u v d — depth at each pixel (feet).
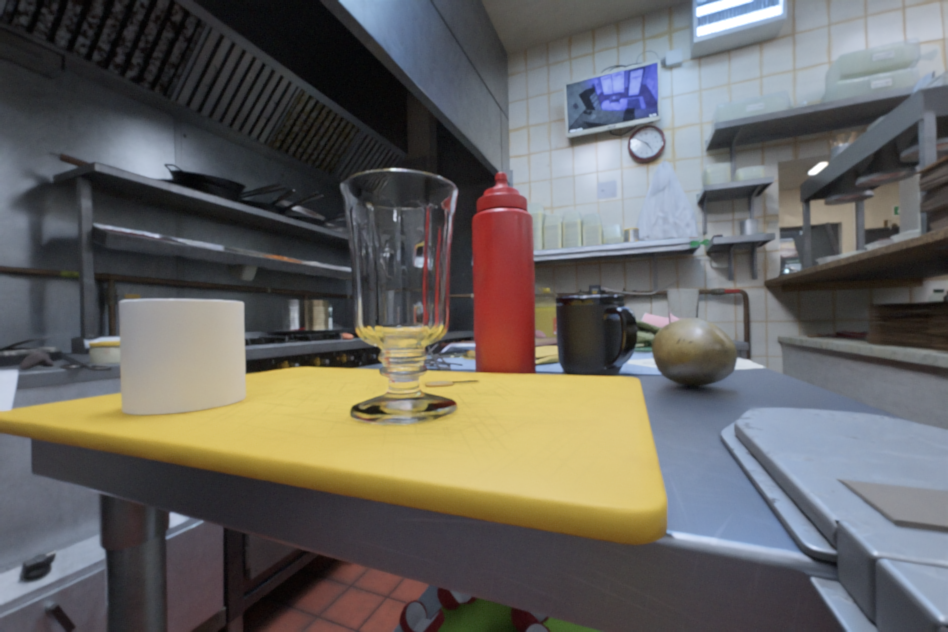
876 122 4.409
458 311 9.711
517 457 0.553
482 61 7.556
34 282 4.520
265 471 0.574
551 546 0.459
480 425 0.731
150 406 0.858
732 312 7.455
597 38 8.345
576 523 0.410
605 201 8.341
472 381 1.229
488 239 1.530
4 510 2.400
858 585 0.318
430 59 5.608
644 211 7.895
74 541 2.653
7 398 2.315
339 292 9.270
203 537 3.194
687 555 0.404
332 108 7.437
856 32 6.689
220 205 5.827
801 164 7.282
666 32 7.825
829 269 4.961
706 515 0.450
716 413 0.931
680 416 0.912
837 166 5.095
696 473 0.574
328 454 0.580
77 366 2.694
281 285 7.728
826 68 6.853
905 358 3.800
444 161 9.778
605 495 0.425
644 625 0.420
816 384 5.806
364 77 8.212
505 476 0.485
